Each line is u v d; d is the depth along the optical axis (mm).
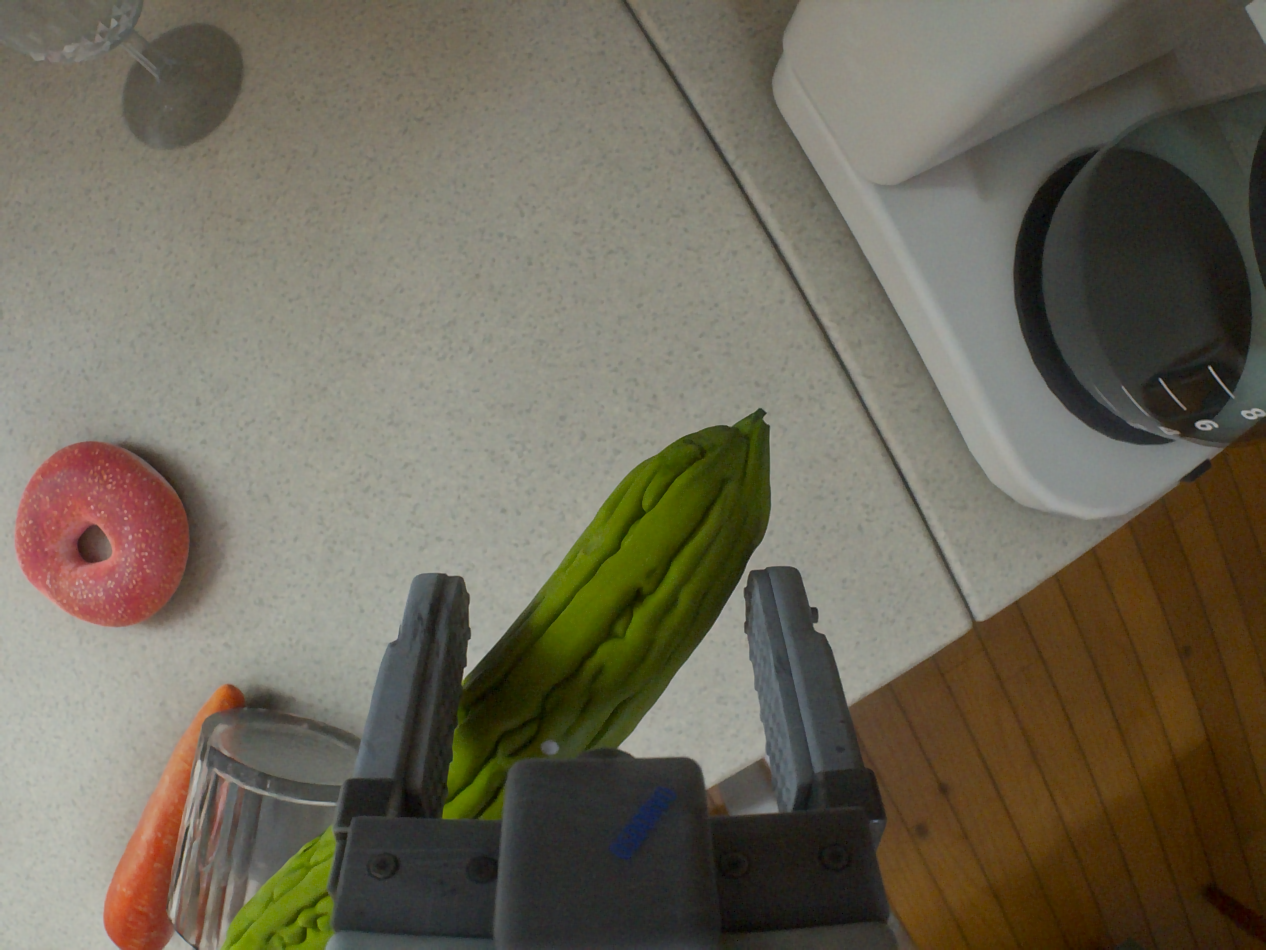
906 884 1348
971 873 1354
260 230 375
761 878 114
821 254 388
